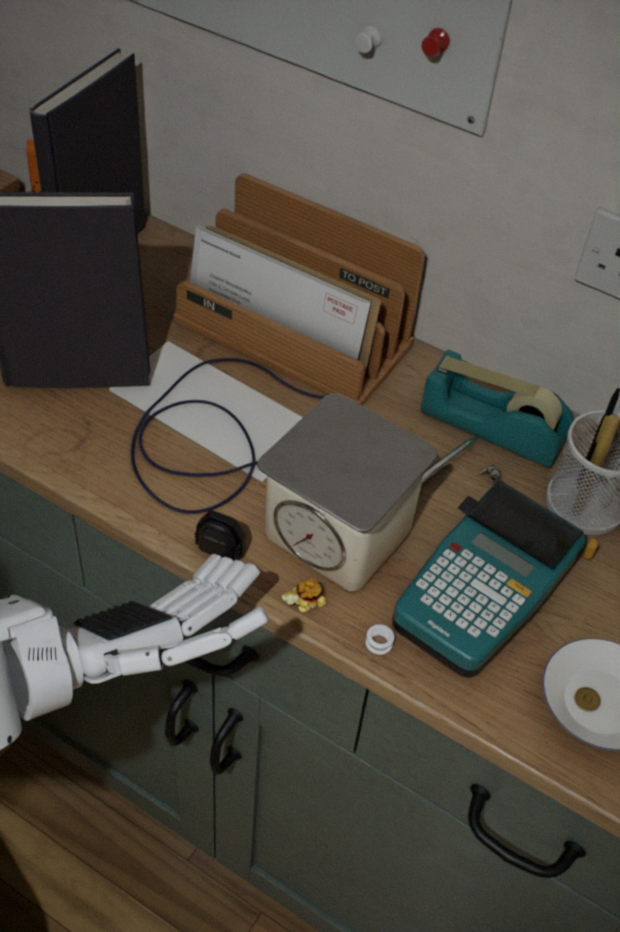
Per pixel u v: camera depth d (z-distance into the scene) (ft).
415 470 3.185
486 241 3.675
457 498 3.610
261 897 5.466
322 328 3.780
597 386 3.806
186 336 4.050
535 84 3.211
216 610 2.947
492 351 3.976
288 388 3.902
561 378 3.875
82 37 4.122
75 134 3.774
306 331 3.824
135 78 3.961
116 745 4.993
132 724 4.697
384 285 3.756
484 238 3.672
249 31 3.633
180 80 3.983
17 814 5.669
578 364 3.791
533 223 3.524
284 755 4.003
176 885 5.479
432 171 3.616
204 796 4.690
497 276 3.744
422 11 3.233
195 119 4.066
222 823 4.782
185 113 4.075
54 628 2.707
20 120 4.638
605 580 3.425
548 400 3.625
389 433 3.276
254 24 3.604
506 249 3.650
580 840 3.144
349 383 3.793
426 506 3.579
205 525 3.281
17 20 4.260
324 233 3.927
